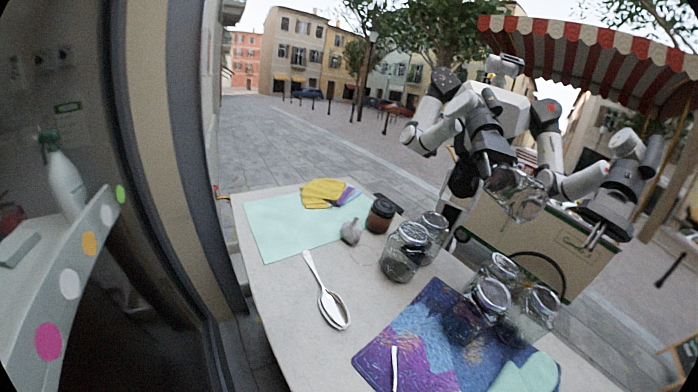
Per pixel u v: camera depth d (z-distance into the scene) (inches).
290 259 15.75
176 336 19.89
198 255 25.71
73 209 9.05
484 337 10.58
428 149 24.68
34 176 10.97
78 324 5.16
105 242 11.31
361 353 9.66
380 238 20.15
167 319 19.47
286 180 103.82
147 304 15.86
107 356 6.41
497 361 8.79
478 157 14.06
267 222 19.23
